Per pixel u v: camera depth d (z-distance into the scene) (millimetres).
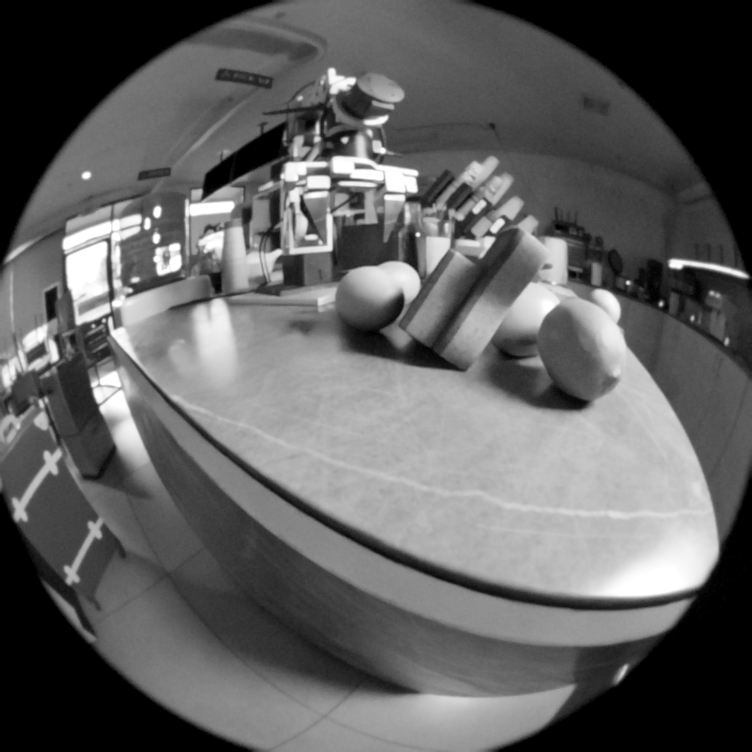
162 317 454
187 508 307
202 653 408
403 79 1364
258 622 610
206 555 827
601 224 2299
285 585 129
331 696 371
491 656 52
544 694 219
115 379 2393
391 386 166
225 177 2588
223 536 180
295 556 82
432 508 86
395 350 220
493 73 968
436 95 1626
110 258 2644
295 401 152
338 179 273
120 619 337
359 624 93
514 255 143
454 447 115
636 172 1458
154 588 585
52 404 730
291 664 475
